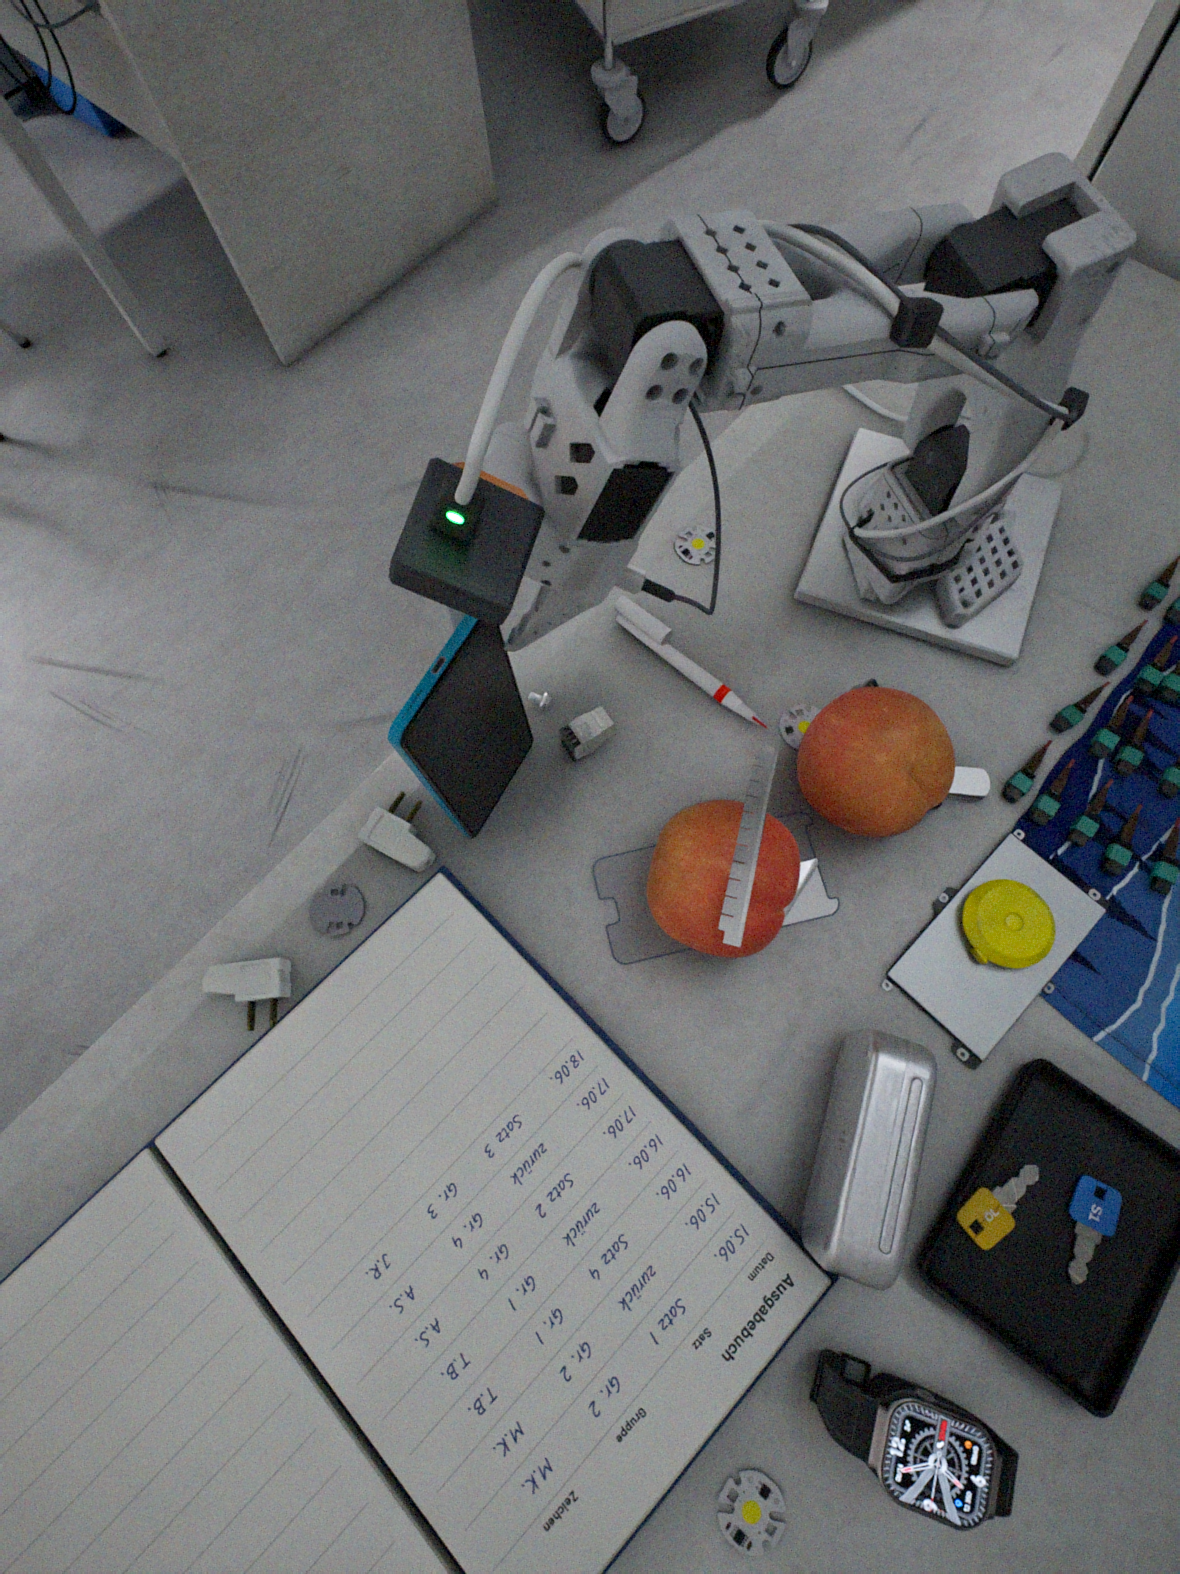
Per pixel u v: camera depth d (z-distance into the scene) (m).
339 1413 0.364
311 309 1.739
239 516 1.653
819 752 0.406
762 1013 0.423
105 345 1.832
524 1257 0.380
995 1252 0.380
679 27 2.138
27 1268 0.387
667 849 0.385
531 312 0.188
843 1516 0.351
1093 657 0.485
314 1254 0.384
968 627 0.481
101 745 1.489
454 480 0.216
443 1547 0.351
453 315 1.819
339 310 1.795
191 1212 0.393
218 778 1.456
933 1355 0.369
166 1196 0.395
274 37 1.351
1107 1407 0.349
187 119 1.331
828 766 0.401
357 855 0.462
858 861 0.449
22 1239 0.402
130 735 1.493
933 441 0.371
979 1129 0.400
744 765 0.471
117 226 1.966
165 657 1.547
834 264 0.239
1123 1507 0.348
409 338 1.801
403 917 0.437
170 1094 0.422
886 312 0.239
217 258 1.913
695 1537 0.351
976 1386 0.365
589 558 0.288
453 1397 0.362
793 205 1.893
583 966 0.436
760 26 2.125
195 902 1.380
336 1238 0.386
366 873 0.458
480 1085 0.406
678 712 0.484
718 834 0.374
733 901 0.355
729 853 0.368
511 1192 0.389
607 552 0.289
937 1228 0.378
